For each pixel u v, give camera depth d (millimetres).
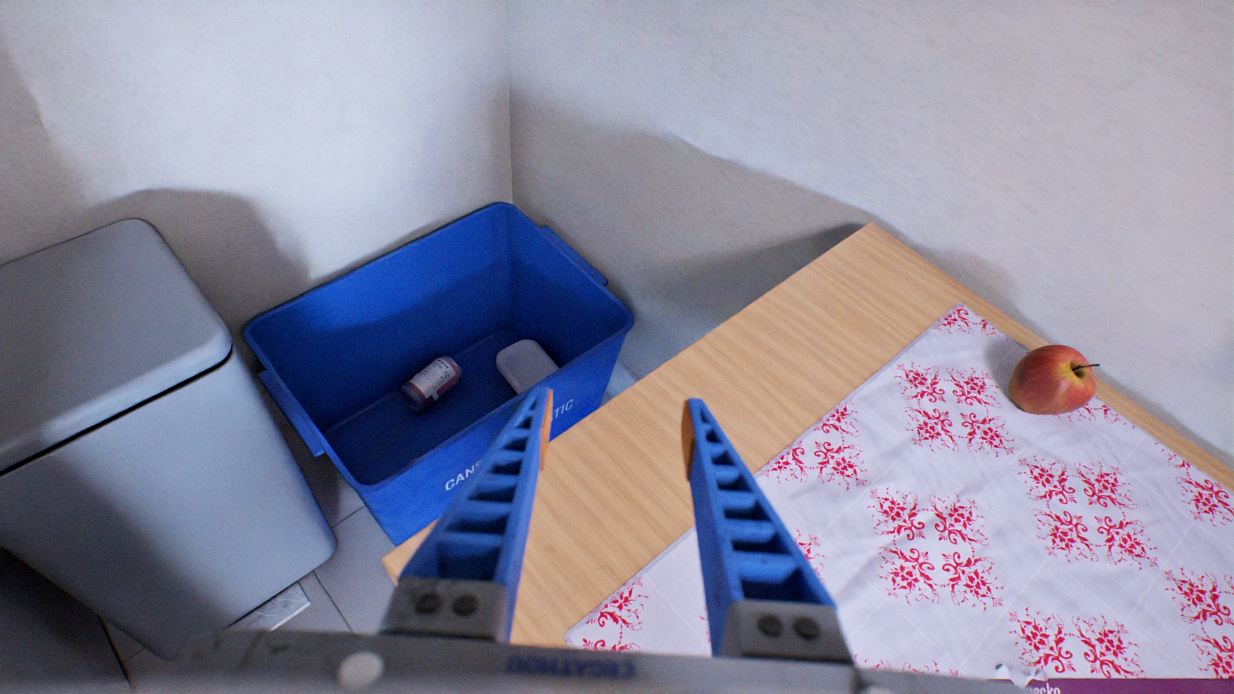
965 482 615
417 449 1439
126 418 789
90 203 942
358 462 1412
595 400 1401
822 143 834
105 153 916
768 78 848
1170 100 567
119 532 890
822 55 779
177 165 986
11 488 749
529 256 1434
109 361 785
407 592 128
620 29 997
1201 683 528
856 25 733
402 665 106
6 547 807
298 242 1199
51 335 800
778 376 668
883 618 539
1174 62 554
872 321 718
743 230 1006
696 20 887
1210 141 561
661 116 1020
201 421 864
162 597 1026
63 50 819
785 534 152
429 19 1099
